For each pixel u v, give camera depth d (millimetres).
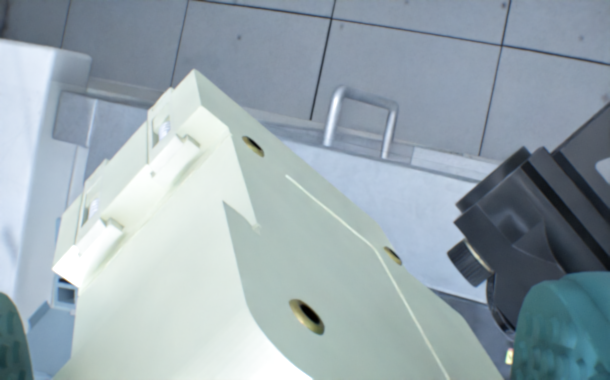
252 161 112
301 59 1361
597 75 1151
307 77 1356
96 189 133
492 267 239
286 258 86
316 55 1349
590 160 222
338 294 92
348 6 1325
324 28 1343
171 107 129
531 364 88
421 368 94
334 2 1338
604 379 67
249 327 64
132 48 1516
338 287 94
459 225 240
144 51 1504
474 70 1233
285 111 1374
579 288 82
